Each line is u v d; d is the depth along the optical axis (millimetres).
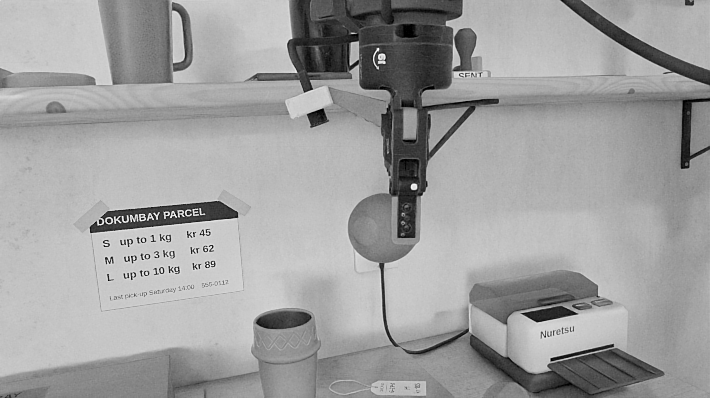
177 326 752
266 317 616
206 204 744
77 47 666
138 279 724
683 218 1083
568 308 721
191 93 441
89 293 706
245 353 792
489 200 910
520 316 702
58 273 690
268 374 571
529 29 897
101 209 697
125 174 704
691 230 1096
